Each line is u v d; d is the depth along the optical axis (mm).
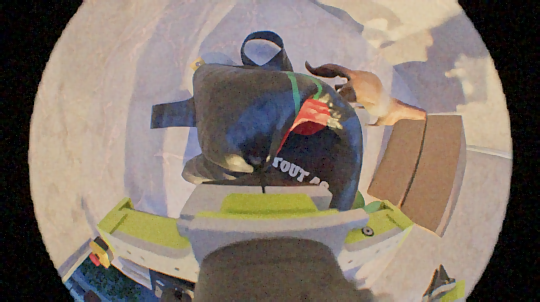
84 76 103
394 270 417
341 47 264
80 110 130
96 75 142
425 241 345
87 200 180
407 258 390
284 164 201
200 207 59
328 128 161
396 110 169
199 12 192
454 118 134
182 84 217
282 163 202
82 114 141
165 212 241
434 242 294
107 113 181
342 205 140
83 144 165
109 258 186
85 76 107
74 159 138
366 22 216
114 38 134
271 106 111
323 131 165
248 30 223
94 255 134
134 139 209
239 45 226
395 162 280
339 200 142
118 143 200
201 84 138
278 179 107
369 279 450
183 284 240
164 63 201
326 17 245
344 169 154
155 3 152
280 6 223
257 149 123
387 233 57
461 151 120
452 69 122
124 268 216
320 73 192
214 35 212
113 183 205
